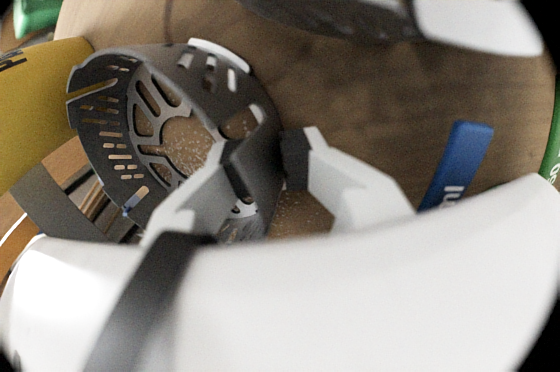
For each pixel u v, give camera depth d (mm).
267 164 51
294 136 53
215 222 52
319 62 50
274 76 58
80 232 130
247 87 51
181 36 53
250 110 71
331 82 54
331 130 66
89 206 816
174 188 125
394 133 58
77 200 924
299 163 50
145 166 124
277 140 62
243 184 56
